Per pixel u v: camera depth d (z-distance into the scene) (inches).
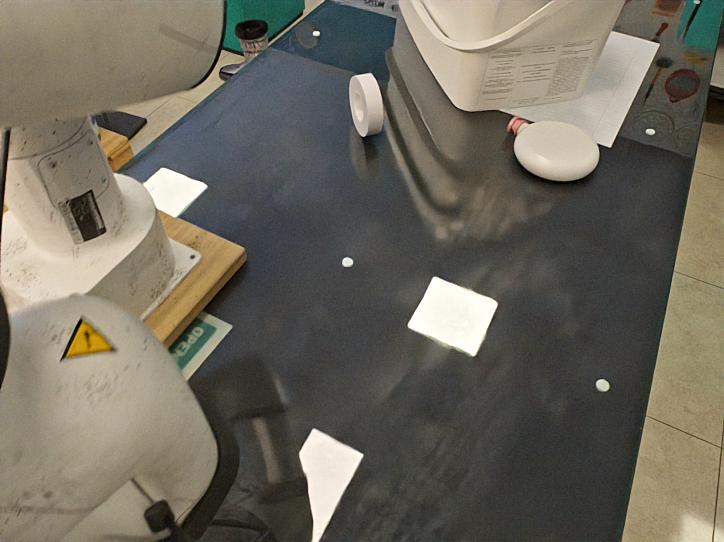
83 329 7.75
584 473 17.03
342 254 22.59
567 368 19.37
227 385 18.75
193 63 7.01
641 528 53.47
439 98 29.79
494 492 16.63
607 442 17.68
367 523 16.02
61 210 15.63
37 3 5.44
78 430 7.29
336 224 23.67
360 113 26.78
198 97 98.37
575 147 25.08
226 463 11.25
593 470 17.10
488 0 23.63
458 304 21.06
